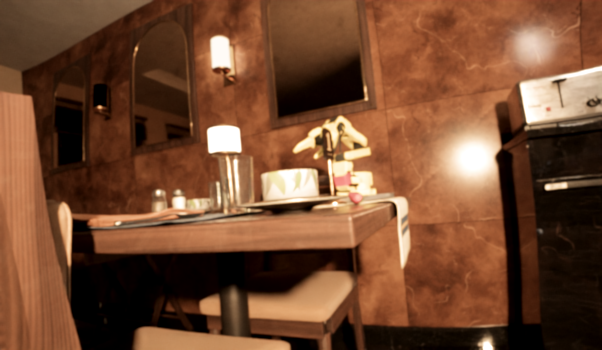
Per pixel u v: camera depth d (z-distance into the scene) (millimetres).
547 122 1061
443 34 1541
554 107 1051
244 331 823
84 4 2204
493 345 1402
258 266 1906
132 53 2346
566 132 959
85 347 1743
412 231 1578
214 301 1016
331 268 1732
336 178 916
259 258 1905
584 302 958
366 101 1659
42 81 2924
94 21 2437
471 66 1490
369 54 1660
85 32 2568
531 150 1033
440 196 1534
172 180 2180
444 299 1513
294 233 304
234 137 851
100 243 411
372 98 1648
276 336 1412
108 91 2452
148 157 2271
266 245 316
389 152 1629
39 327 244
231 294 819
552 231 998
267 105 1910
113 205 2403
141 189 2290
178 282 2138
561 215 988
